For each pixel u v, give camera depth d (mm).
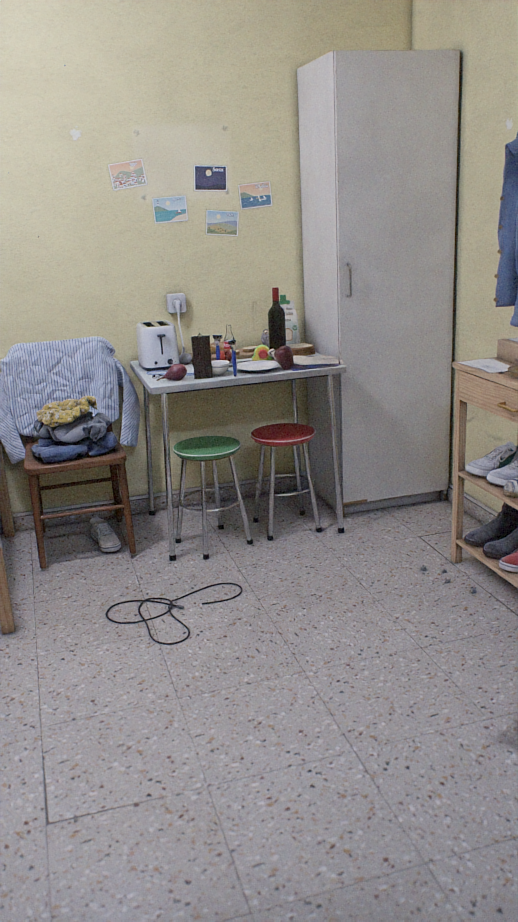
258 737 2198
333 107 3133
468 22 3129
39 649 2698
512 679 2396
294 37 3428
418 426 3624
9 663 2624
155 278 3558
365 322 3406
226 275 3643
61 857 1826
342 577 3093
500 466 2970
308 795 1975
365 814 1905
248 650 2626
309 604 2901
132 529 3335
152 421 3745
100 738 2229
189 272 3592
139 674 2524
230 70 3395
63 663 2608
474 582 2999
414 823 1870
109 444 3236
